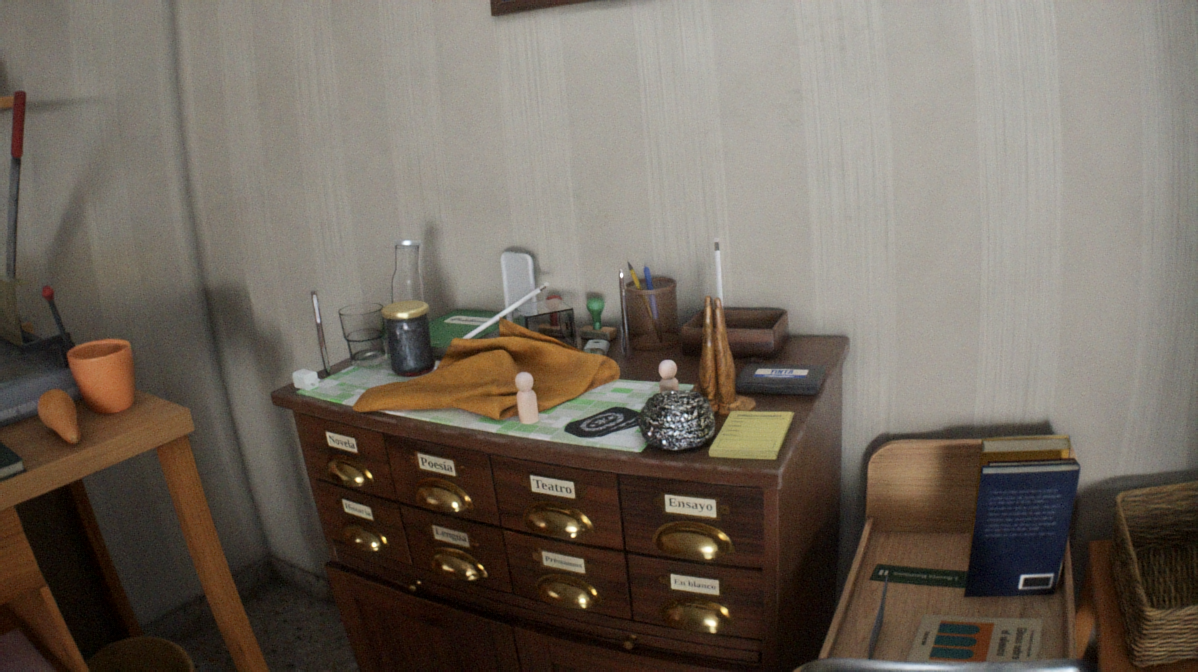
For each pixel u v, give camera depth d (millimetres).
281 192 1697
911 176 1138
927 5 1100
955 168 1108
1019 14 1042
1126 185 994
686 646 893
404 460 1050
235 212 1781
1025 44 1043
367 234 1595
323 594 1847
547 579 963
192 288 1846
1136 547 952
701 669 866
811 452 979
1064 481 858
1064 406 1058
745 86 1233
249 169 1740
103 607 1397
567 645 950
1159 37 949
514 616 1008
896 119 1139
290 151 1670
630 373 1137
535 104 1393
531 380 975
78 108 1556
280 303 1746
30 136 1430
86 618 1341
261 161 1717
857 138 1168
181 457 1087
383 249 1580
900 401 1175
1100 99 1001
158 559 1594
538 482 953
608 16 1317
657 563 895
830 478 1116
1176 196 959
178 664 1195
